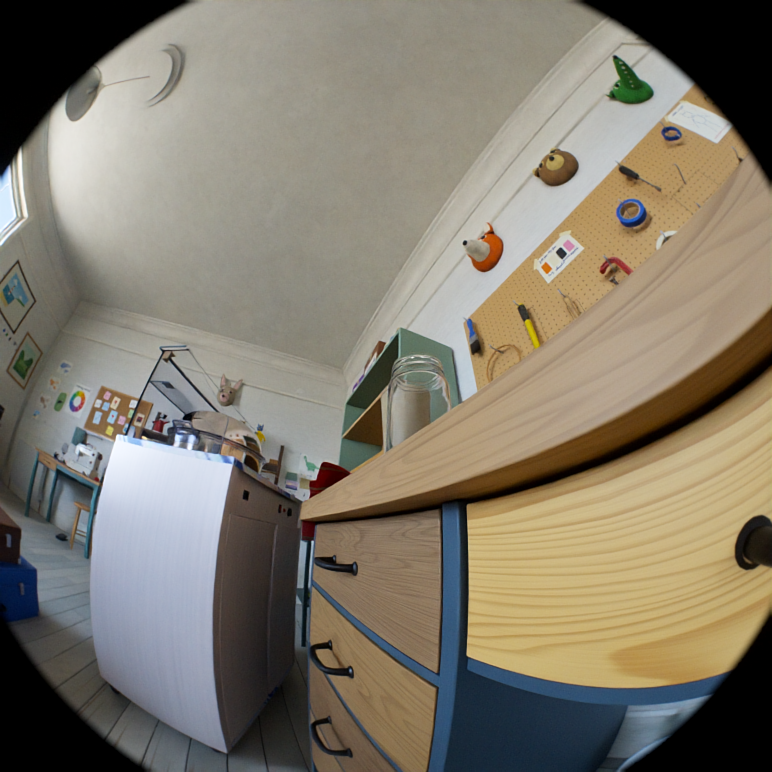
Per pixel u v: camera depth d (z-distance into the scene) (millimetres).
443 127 1087
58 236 961
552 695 56
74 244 1201
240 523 582
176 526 465
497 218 1236
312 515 455
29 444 1040
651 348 53
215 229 1699
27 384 1143
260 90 757
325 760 157
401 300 2351
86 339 1977
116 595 313
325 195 1572
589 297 650
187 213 1494
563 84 520
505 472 112
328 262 2118
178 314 2530
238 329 2836
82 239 1216
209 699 230
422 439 173
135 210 1272
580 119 556
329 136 1163
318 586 458
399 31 444
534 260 906
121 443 548
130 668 191
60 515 1088
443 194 1544
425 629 155
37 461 896
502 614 111
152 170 1019
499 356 1029
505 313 1041
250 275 2186
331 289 2386
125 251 1605
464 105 917
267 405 2991
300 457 2894
